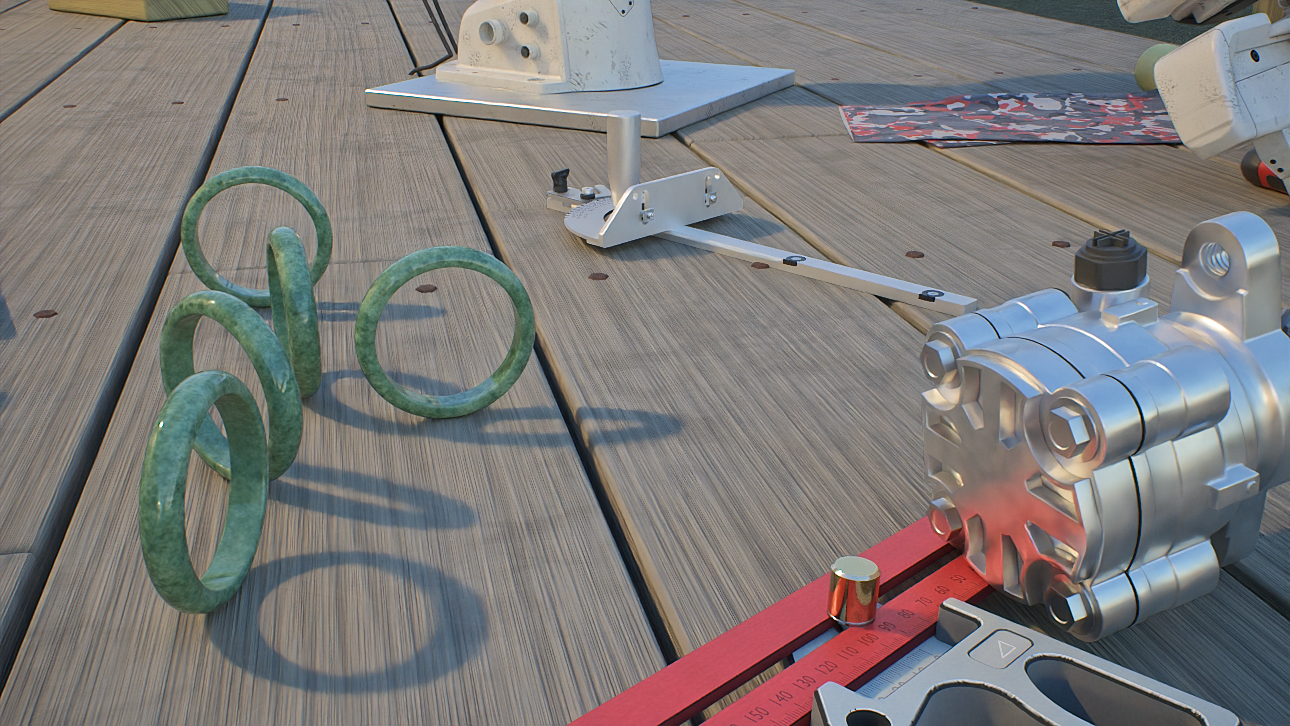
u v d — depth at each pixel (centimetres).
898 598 36.4
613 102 110.5
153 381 55.1
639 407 52.5
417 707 33.9
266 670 35.4
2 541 42.1
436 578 40.0
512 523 43.3
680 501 44.8
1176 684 34.9
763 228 78.4
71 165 94.0
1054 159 96.3
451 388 54.5
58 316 62.9
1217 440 33.5
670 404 52.8
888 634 34.5
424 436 49.9
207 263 63.4
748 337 60.3
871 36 165.2
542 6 114.7
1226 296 36.2
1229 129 77.7
